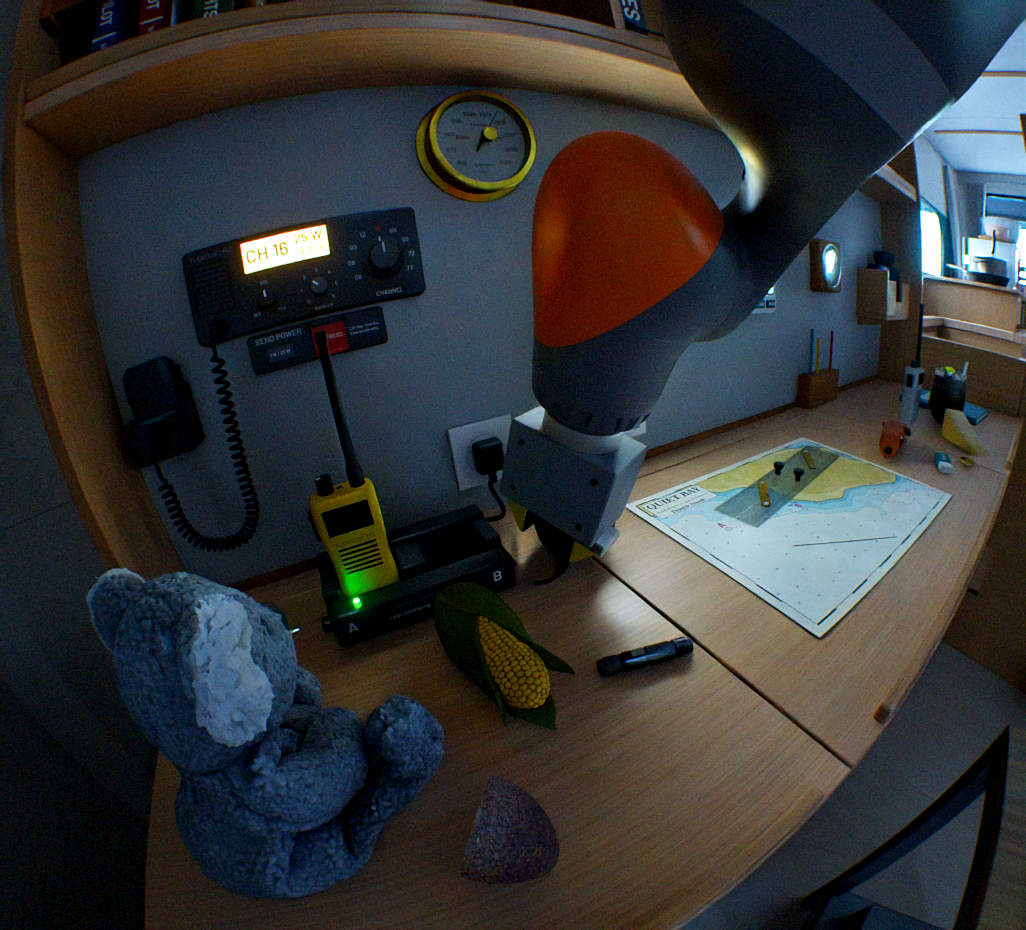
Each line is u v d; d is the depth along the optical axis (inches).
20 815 9.44
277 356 15.54
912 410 26.23
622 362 10.29
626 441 14.00
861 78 2.99
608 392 10.92
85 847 13.14
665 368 10.94
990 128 29.52
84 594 18.09
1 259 10.13
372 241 15.32
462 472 21.23
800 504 19.11
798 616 12.75
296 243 14.09
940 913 12.36
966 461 19.39
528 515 16.72
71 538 16.97
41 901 6.67
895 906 15.39
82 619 18.30
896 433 21.32
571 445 12.87
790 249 8.33
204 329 13.65
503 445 21.71
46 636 17.02
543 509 14.71
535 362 12.00
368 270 15.71
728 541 17.46
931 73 2.33
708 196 8.27
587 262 8.75
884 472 20.53
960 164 50.38
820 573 14.41
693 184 7.87
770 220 8.16
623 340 9.84
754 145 5.46
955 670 33.58
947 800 10.30
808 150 4.60
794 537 16.82
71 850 11.76
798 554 15.73
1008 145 31.03
